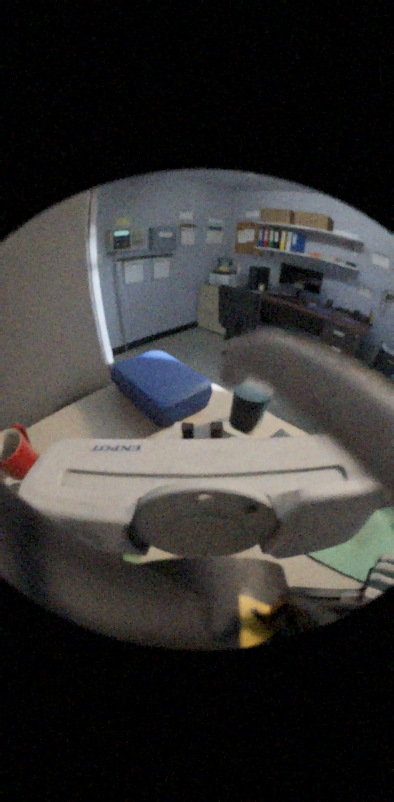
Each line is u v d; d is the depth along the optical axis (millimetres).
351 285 1821
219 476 107
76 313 401
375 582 178
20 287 269
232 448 127
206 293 2554
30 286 284
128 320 2233
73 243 281
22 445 279
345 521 78
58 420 442
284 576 52
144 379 439
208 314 2751
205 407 479
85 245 302
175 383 432
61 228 234
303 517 74
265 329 1975
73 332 424
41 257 256
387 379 1859
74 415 456
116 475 107
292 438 136
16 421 421
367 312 1891
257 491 84
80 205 212
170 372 460
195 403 436
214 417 467
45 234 221
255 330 1733
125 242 1485
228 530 84
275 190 1355
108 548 84
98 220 1185
